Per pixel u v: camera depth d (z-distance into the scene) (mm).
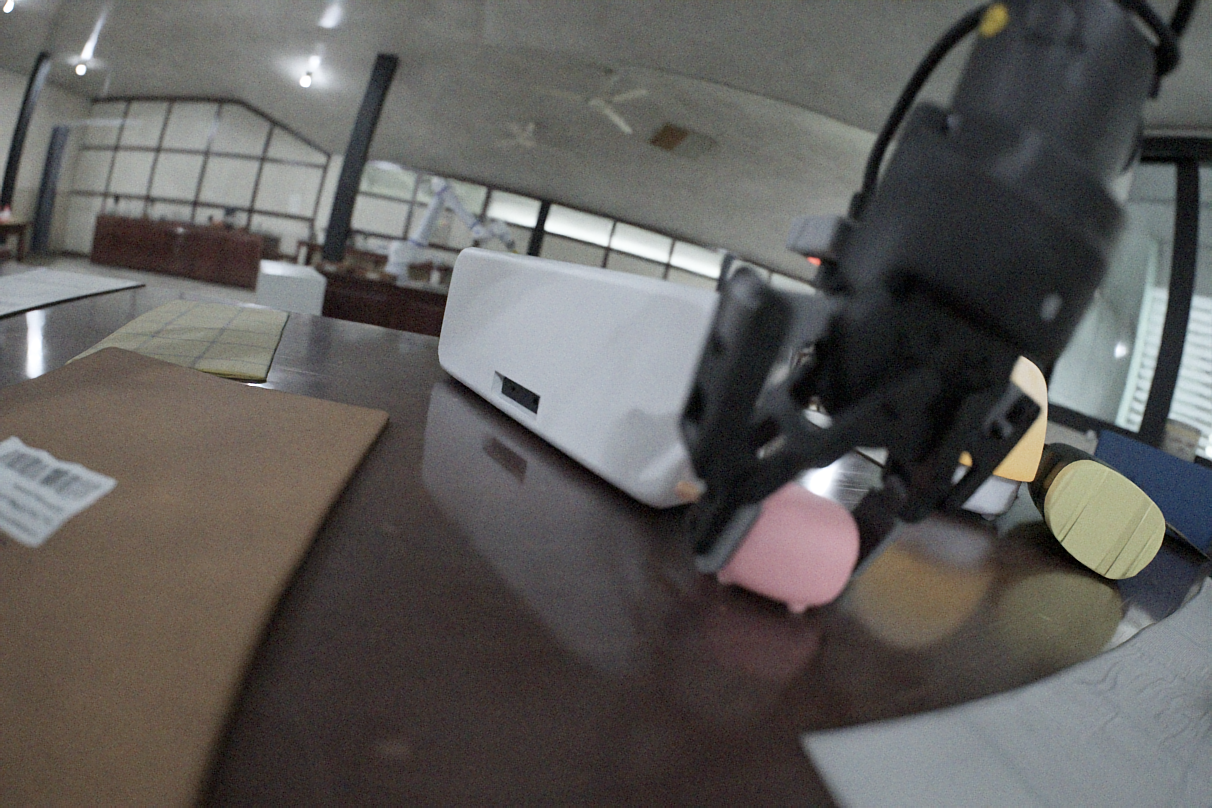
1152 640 156
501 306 312
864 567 182
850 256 161
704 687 119
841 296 126
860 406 124
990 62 86
